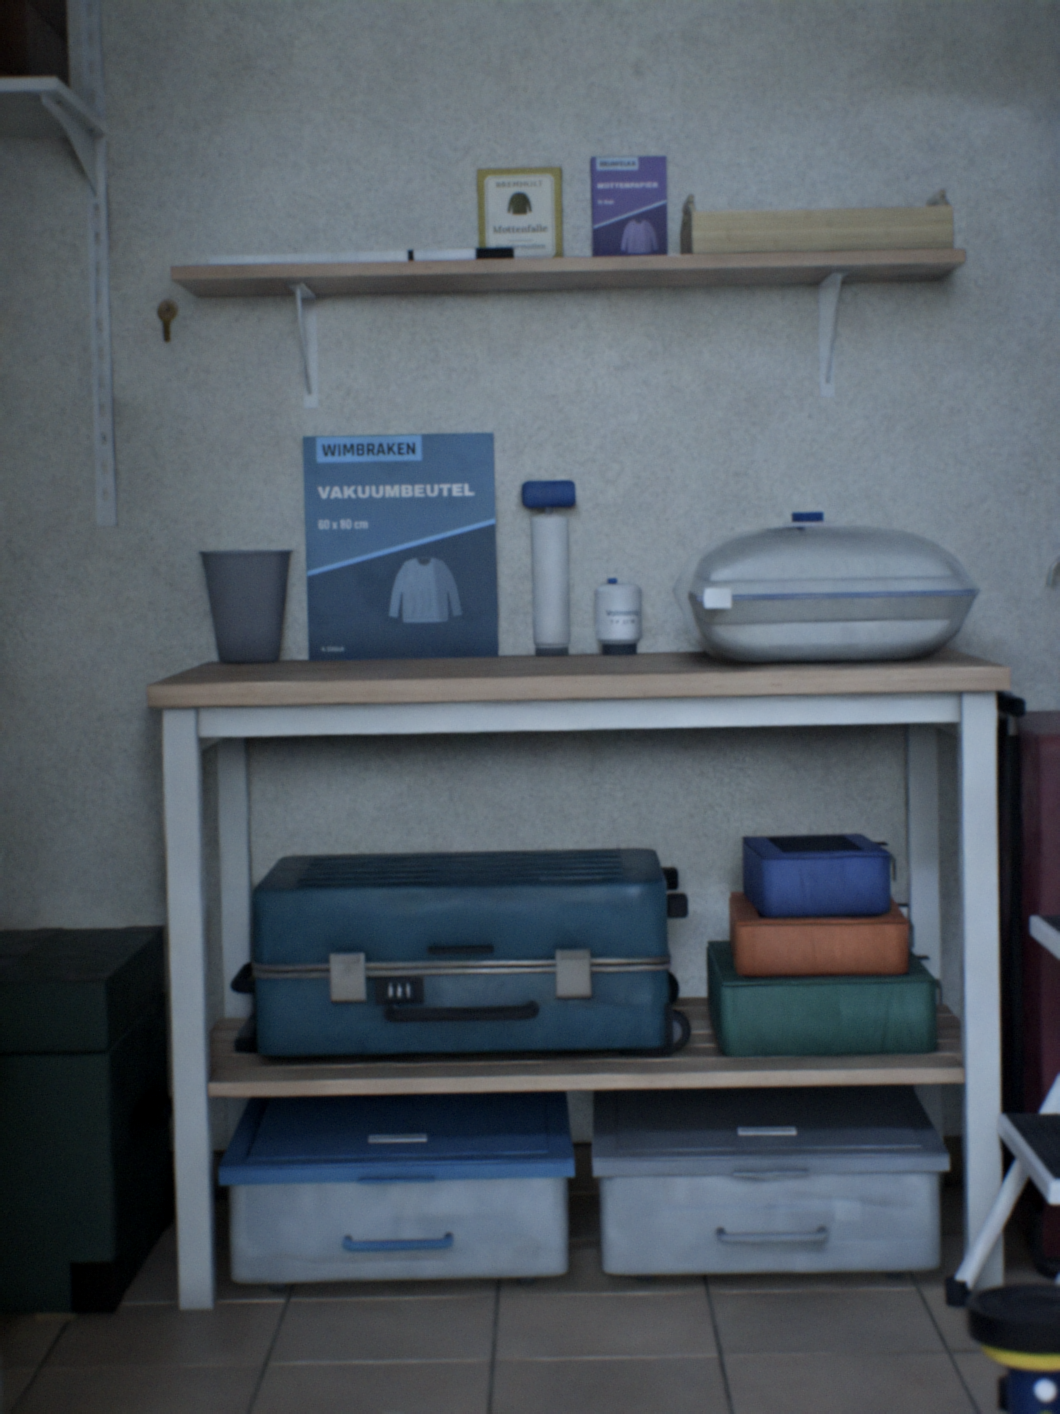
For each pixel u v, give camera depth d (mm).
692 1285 3295
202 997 3212
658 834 3754
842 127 3695
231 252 3710
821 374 3710
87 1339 3128
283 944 3293
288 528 3732
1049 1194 2829
